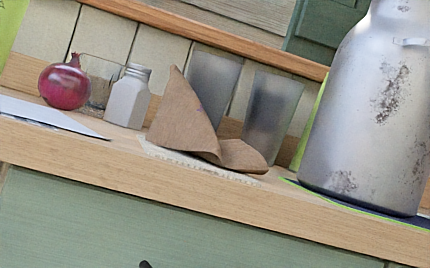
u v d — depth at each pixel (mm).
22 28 1241
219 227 820
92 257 783
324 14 1499
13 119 738
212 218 818
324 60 1527
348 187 945
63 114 1008
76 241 775
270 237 840
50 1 1248
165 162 775
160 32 1310
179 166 778
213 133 904
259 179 931
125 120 1132
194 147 889
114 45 1289
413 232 871
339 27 1513
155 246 801
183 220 807
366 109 943
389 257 866
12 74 1230
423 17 955
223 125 1350
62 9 1256
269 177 1019
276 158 1390
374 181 940
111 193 780
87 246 779
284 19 2211
